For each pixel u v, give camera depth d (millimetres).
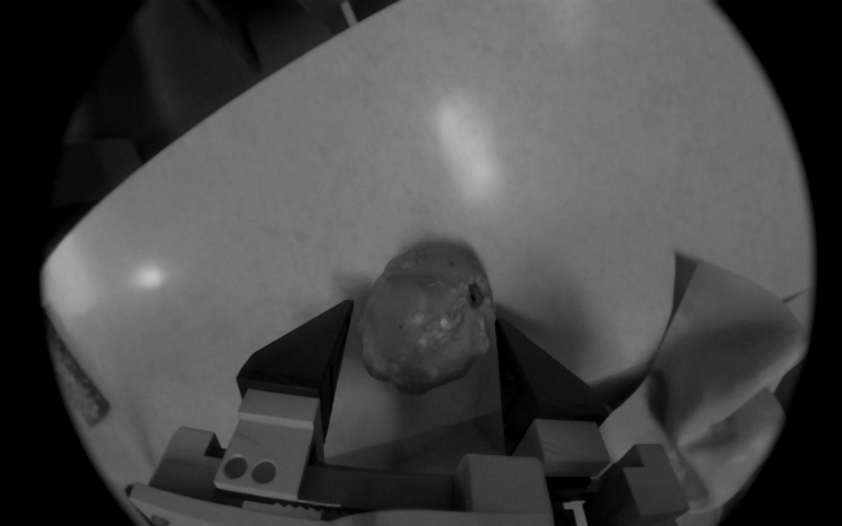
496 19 154
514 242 183
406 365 138
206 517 75
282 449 90
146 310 224
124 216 205
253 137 182
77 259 221
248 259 204
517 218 180
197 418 248
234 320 217
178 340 228
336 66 168
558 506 117
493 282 191
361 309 205
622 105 158
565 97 161
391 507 86
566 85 159
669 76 151
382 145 177
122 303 226
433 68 163
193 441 96
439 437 224
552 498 107
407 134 174
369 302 145
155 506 73
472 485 82
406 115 171
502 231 182
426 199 182
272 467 86
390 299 133
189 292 215
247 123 180
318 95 173
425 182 180
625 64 153
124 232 209
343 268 198
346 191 185
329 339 123
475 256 188
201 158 189
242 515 77
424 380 142
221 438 251
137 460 279
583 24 150
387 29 160
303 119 177
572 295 188
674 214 170
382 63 165
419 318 129
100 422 272
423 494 90
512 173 174
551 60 156
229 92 974
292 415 95
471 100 166
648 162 164
